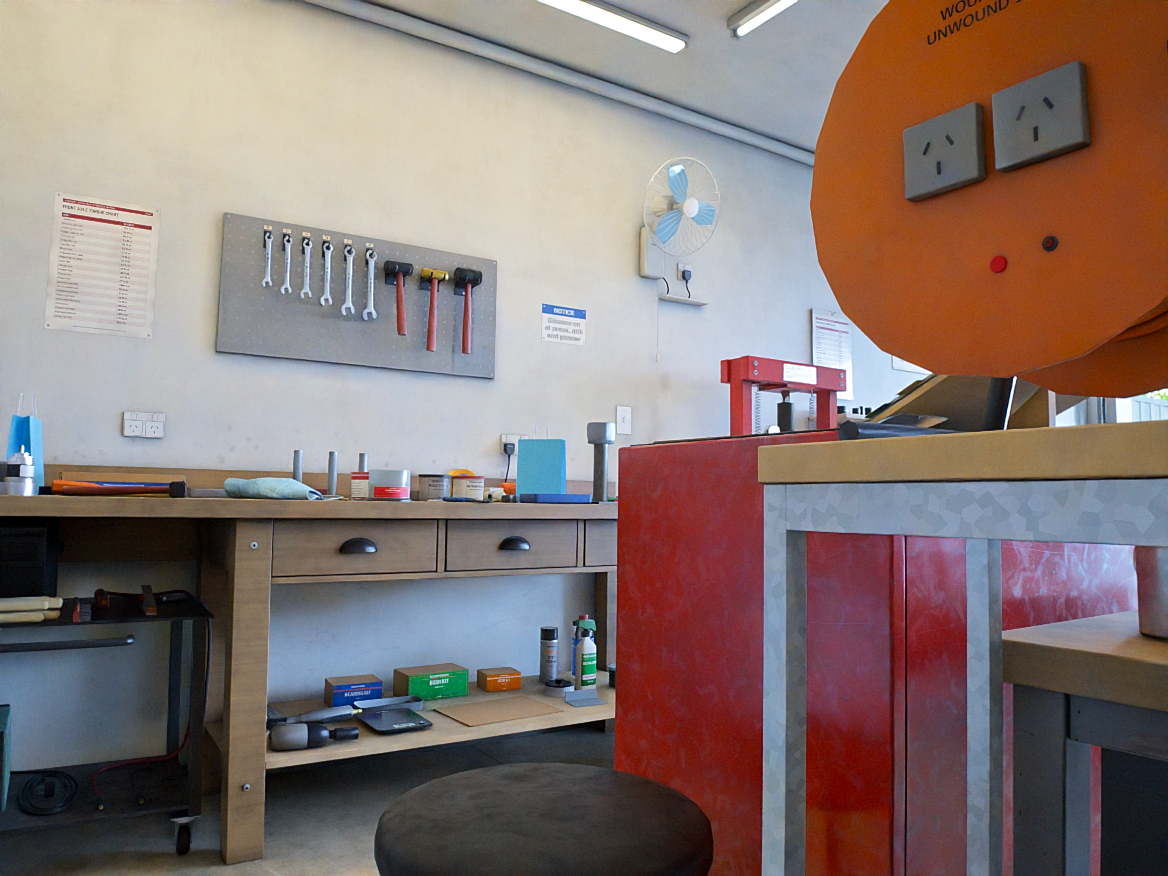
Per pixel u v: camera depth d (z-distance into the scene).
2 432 2.320
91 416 2.448
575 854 0.675
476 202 3.198
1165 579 0.673
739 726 0.895
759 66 3.378
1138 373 0.532
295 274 2.786
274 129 2.794
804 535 0.542
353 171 2.938
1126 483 0.362
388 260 2.914
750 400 3.485
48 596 2.148
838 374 3.730
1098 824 0.929
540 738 3.148
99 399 2.462
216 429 2.640
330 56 2.914
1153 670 0.584
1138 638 0.683
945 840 0.769
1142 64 0.402
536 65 3.321
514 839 0.703
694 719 0.957
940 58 0.502
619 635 1.090
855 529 0.486
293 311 2.776
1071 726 0.645
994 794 0.644
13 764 2.279
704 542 0.961
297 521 2.137
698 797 0.943
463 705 2.662
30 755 2.304
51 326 2.402
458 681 2.796
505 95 3.296
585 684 2.912
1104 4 0.419
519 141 3.319
